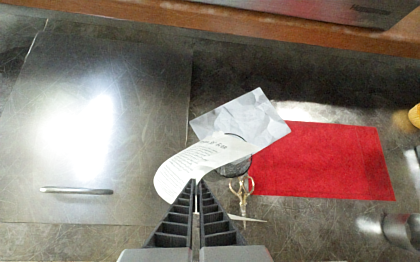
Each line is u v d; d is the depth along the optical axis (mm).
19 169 351
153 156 389
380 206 421
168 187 243
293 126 456
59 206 340
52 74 419
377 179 438
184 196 141
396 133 490
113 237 340
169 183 239
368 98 516
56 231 332
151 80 445
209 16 313
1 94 397
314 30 331
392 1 289
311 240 380
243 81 483
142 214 352
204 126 429
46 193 344
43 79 412
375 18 316
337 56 553
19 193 338
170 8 303
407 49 363
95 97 414
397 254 392
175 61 470
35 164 357
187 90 448
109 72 438
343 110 493
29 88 402
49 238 327
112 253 332
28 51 436
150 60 462
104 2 297
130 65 451
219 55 500
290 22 321
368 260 381
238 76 486
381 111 507
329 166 434
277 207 392
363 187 428
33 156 361
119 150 384
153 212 355
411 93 542
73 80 420
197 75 472
